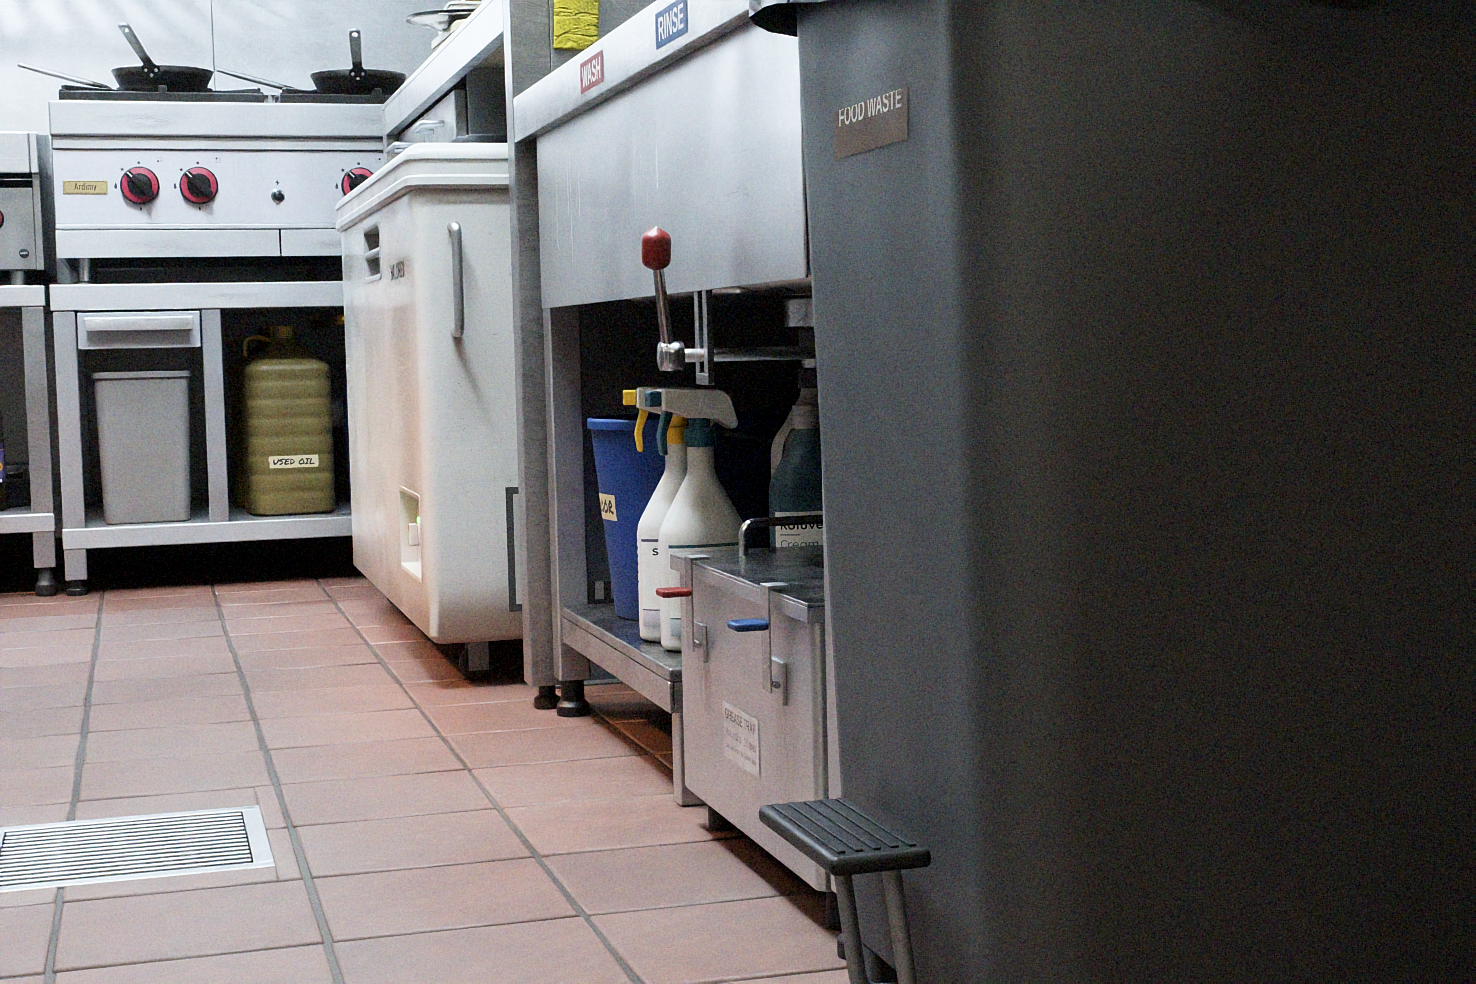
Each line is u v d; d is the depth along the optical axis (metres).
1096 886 1.139
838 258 1.318
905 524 1.235
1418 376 1.168
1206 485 1.137
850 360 1.310
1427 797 1.193
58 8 4.670
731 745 1.808
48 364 4.628
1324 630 1.165
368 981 1.516
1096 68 1.098
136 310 4.074
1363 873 1.186
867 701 1.325
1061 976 1.142
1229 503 1.142
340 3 4.841
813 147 1.350
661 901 1.713
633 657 2.186
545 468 2.604
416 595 2.884
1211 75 1.117
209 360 4.049
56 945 1.636
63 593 4.064
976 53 1.103
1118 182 1.107
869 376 1.278
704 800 1.909
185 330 4.033
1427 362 1.169
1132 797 1.140
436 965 1.551
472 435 2.776
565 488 2.549
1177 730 1.145
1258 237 1.133
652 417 2.558
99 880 1.829
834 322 1.334
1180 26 1.109
